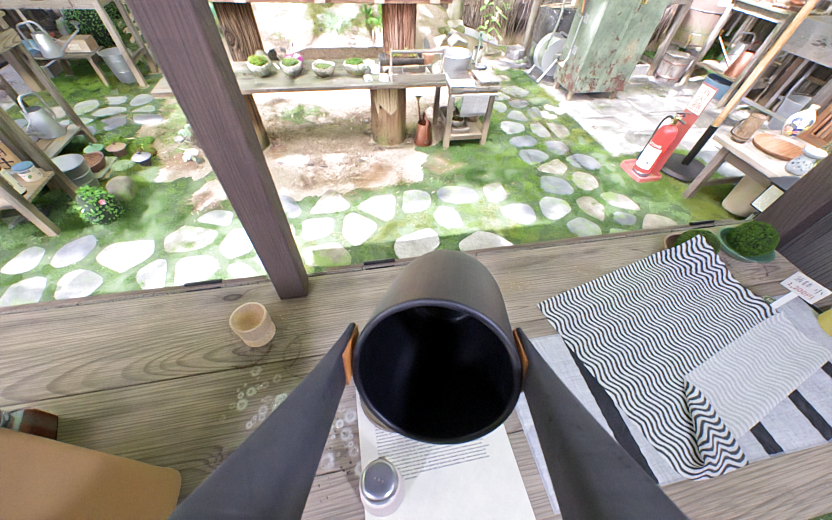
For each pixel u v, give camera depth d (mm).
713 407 495
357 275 634
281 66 2013
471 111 2276
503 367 169
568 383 512
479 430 153
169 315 560
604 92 3384
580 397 498
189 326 549
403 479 410
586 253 699
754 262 681
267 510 84
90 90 2903
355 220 1954
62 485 260
